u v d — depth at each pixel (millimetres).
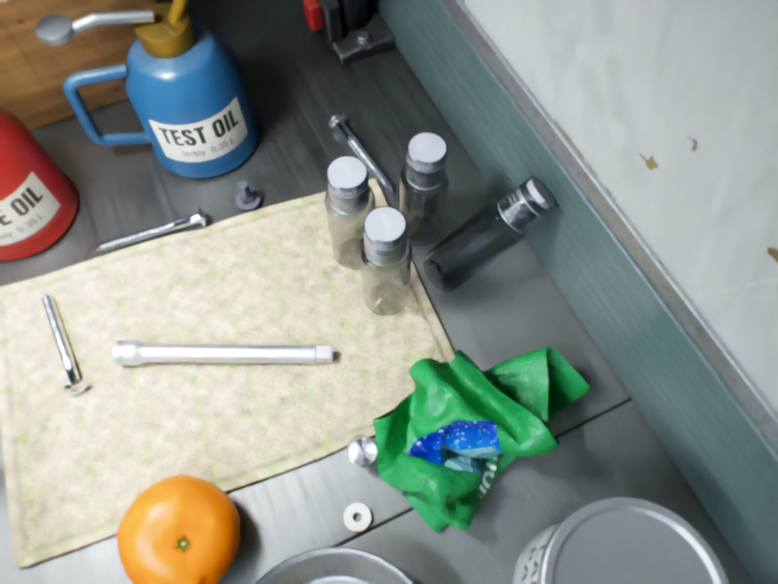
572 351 450
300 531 397
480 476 385
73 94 450
